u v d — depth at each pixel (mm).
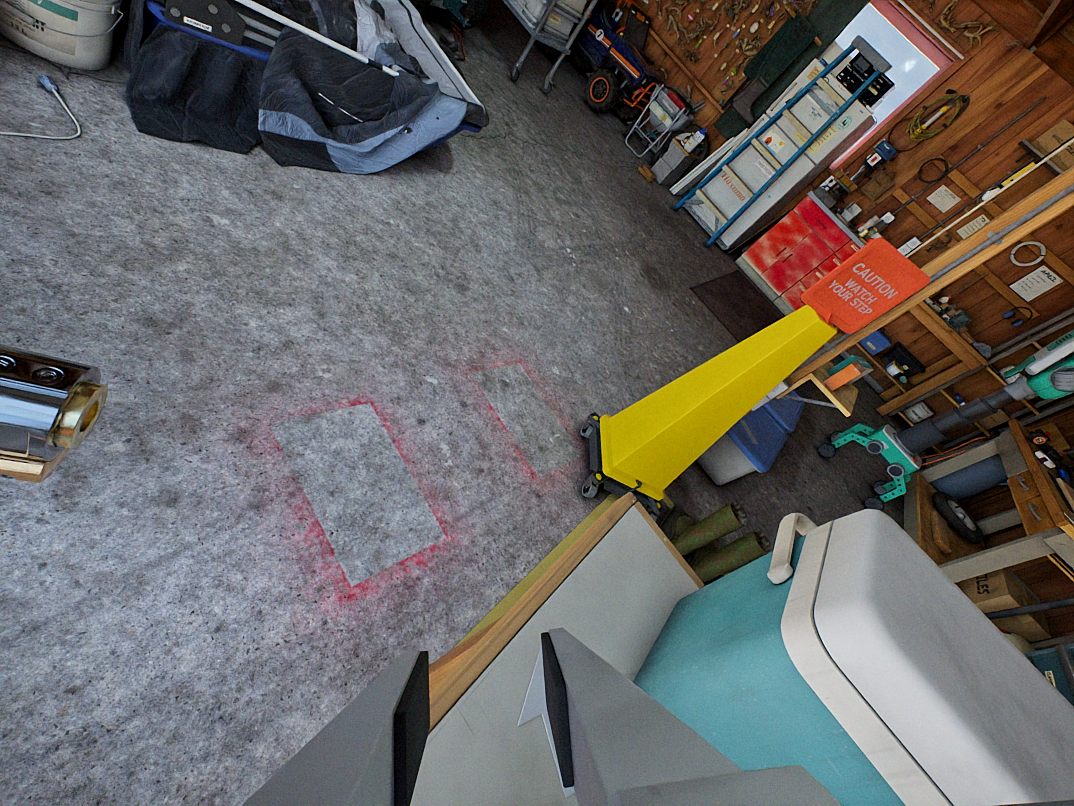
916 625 524
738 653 570
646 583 809
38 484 1189
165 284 1622
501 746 552
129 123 1918
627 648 716
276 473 1467
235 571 1284
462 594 1575
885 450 3801
